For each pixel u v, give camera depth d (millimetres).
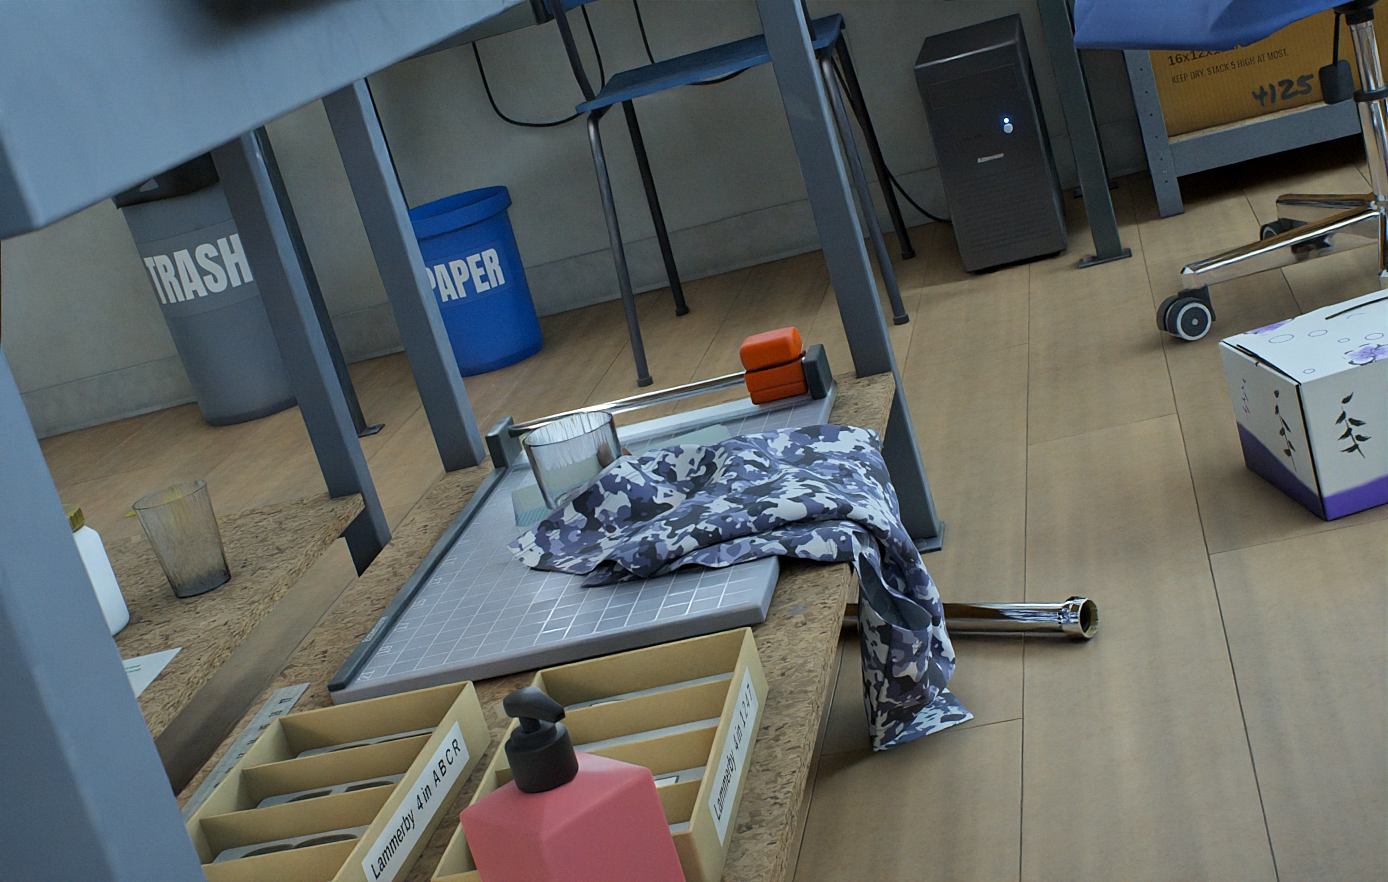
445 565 1908
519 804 1078
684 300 3759
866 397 2133
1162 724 1698
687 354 3448
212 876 1336
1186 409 2453
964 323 3134
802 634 1555
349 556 2848
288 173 4102
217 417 3947
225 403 3922
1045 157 3328
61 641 531
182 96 633
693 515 1750
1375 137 2642
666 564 1712
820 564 1691
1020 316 3081
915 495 2246
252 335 3884
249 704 2375
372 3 818
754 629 1592
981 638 1971
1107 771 1647
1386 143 2639
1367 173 3337
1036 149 3323
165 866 555
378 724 1535
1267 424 2092
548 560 1826
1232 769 1594
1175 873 1473
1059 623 1909
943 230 3835
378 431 3532
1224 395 2464
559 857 1049
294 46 729
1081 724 1739
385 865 1313
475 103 4001
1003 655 1919
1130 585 1994
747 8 3868
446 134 4029
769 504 1730
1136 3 2568
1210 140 3384
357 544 2363
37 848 535
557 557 1827
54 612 530
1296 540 1986
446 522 2122
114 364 4287
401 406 3680
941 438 2612
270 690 1771
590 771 1090
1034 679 1850
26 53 547
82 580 547
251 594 2068
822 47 3284
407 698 1524
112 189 577
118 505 3551
